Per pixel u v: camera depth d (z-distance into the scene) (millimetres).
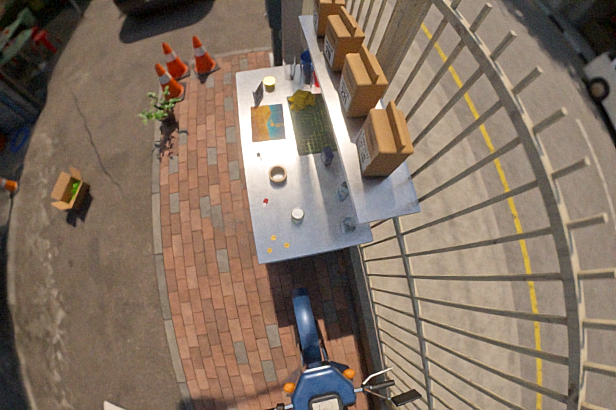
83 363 1576
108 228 1920
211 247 1990
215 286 1919
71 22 2613
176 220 2010
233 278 1949
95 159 2058
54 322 1617
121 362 1650
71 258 1801
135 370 1653
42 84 2235
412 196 840
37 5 2656
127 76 2335
